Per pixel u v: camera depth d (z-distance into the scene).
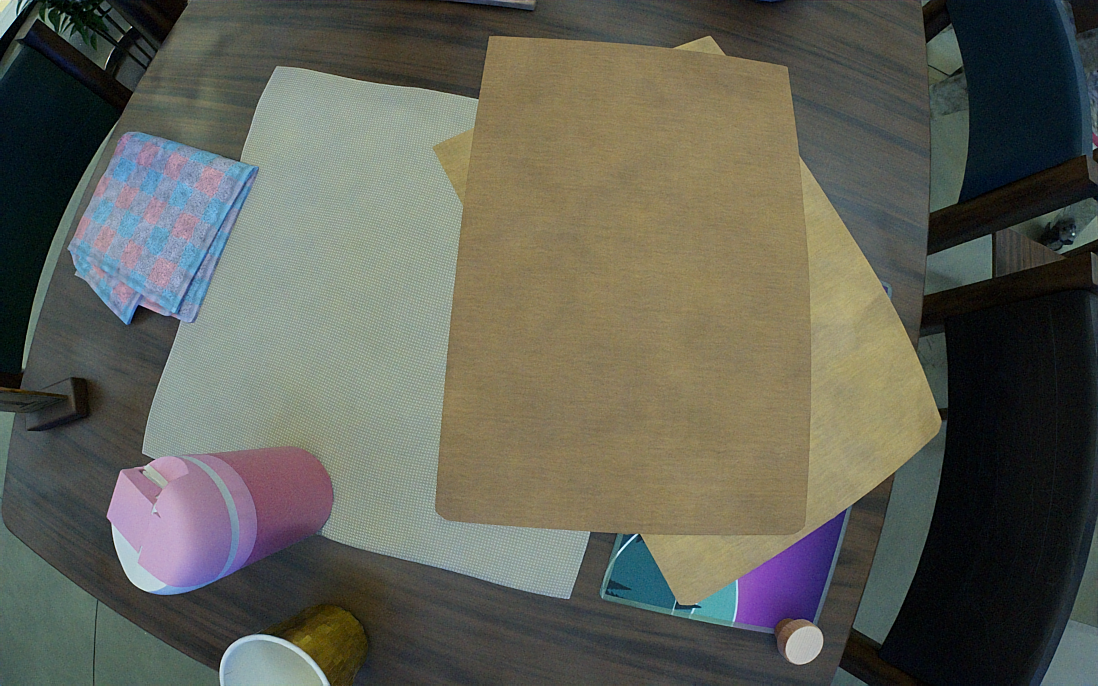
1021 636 0.265
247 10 0.429
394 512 0.358
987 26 0.440
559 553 0.355
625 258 0.384
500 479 0.361
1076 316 0.291
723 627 0.347
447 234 0.390
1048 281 0.321
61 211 0.450
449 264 0.386
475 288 0.381
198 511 0.208
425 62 0.415
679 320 0.377
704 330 0.375
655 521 0.354
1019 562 0.299
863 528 0.358
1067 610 0.247
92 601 1.022
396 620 0.347
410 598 0.349
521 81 0.409
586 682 0.340
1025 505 0.313
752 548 0.352
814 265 0.385
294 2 0.429
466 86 0.411
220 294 0.382
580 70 0.412
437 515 0.359
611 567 0.352
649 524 0.354
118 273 0.369
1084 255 0.287
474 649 0.344
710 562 0.351
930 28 0.556
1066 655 0.619
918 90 0.419
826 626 0.346
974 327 0.399
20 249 0.408
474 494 0.358
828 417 0.367
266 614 0.345
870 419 0.367
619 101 0.406
